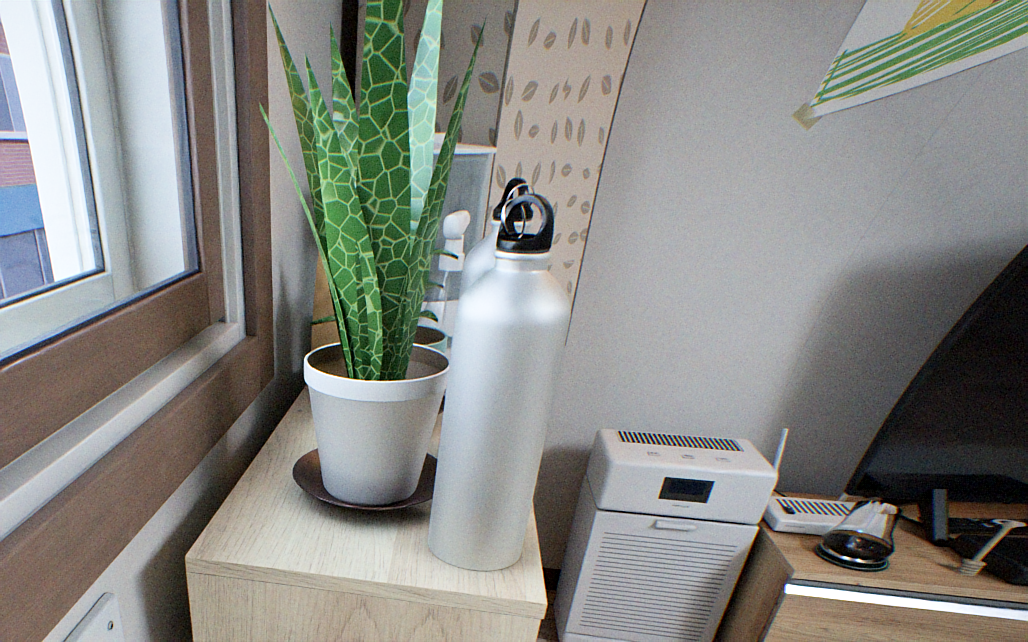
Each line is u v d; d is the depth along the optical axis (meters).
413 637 0.567
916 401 1.384
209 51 0.698
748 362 1.593
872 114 1.368
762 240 1.472
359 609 0.565
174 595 0.730
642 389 1.675
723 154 1.416
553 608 1.936
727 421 1.669
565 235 1.307
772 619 1.422
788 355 1.569
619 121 1.421
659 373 1.648
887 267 1.465
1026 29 1.324
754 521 1.479
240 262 0.822
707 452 1.510
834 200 1.425
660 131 1.416
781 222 1.453
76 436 0.520
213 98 0.718
